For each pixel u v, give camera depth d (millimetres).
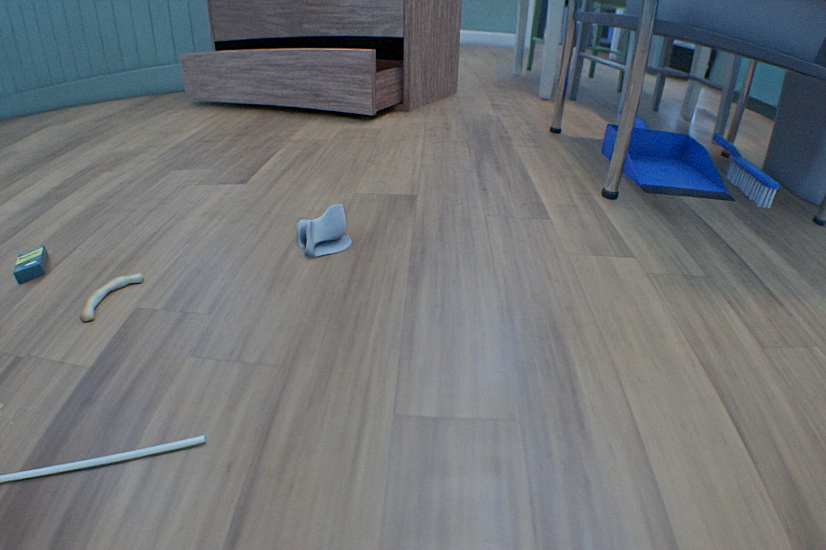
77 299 405
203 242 511
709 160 771
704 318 408
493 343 377
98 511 220
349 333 383
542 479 265
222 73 1104
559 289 447
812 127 694
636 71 533
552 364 356
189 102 1300
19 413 271
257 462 269
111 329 369
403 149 816
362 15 986
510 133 946
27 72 1413
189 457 266
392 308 415
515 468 273
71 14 1283
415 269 471
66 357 331
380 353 364
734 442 277
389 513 245
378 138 876
